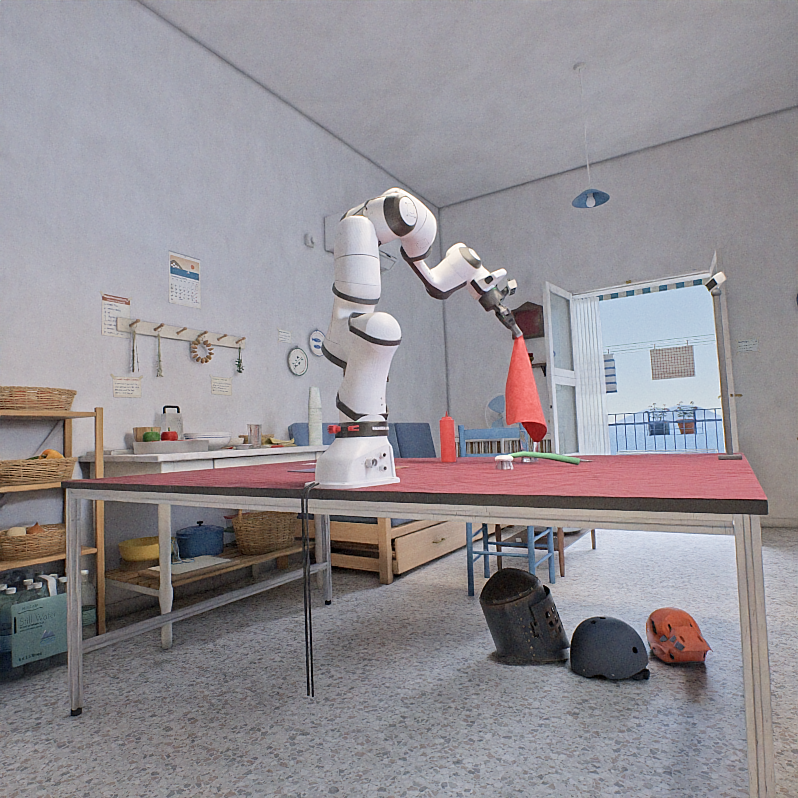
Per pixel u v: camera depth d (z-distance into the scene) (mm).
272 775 1309
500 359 5410
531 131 4398
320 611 2580
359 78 3659
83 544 2484
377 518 3145
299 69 3541
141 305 2822
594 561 3330
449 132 4374
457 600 2669
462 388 5630
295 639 2224
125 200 2782
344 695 1718
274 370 3612
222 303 3279
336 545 3351
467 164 4916
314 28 3181
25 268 2354
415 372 5191
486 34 3284
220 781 1290
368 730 1504
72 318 2515
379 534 3043
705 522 752
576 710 1562
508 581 1932
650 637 1917
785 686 1627
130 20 2863
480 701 1644
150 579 2310
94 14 2690
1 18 2318
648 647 1987
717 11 3126
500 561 3217
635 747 1360
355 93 3822
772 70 3675
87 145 2626
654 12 3131
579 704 1596
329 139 4300
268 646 2157
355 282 1229
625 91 3894
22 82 2382
